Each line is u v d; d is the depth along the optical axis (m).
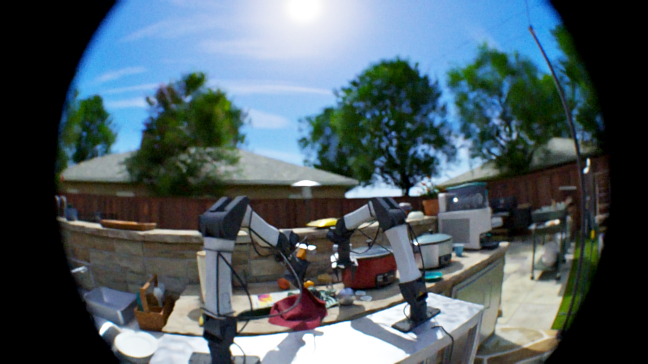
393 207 0.785
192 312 0.670
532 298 1.592
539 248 3.291
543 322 1.032
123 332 0.471
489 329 1.226
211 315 0.403
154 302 0.791
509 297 1.901
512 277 2.466
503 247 1.376
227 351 0.379
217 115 6.857
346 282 1.073
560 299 1.181
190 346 0.416
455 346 1.014
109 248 0.805
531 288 1.842
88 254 0.690
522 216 4.418
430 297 0.798
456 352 1.016
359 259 1.051
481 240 1.472
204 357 0.374
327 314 0.776
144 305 0.635
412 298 0.616
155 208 5.065
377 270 1.048
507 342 1.087
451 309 0.640
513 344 1.011
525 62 6.455
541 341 0.795
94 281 0.669
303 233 1.359
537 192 4.611
